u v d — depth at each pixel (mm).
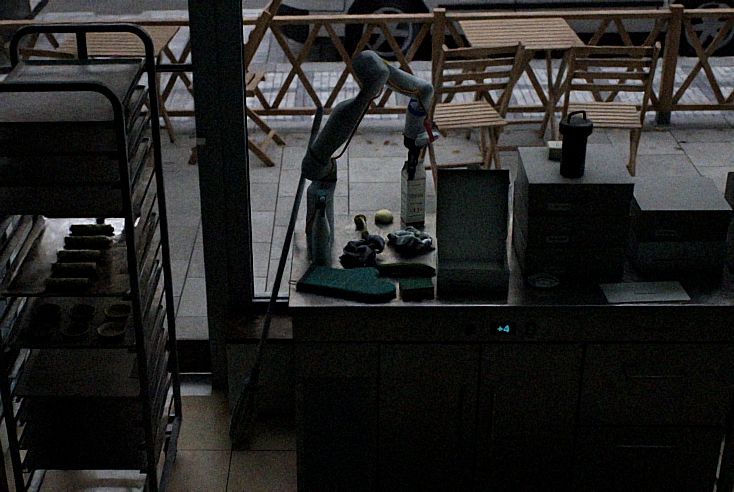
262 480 4372
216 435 4638
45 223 4081
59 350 4030
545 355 3744
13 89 3281
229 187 4536
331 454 3963
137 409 3857
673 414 3819
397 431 3904
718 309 3626
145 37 3807
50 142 3484
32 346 3674
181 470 4442
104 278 3695
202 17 4231
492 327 3709
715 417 3816
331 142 3831
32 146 3459
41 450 3984
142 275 3917
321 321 3732
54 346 3670
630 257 3906
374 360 3785
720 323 3663
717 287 3721
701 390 3773
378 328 3733
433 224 4203
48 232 4014
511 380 3792
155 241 4148
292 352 4619
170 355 4348
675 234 3764
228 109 4394
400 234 4045
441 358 3769
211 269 4690
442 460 3947
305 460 3988
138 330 3612
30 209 3507
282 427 4673
